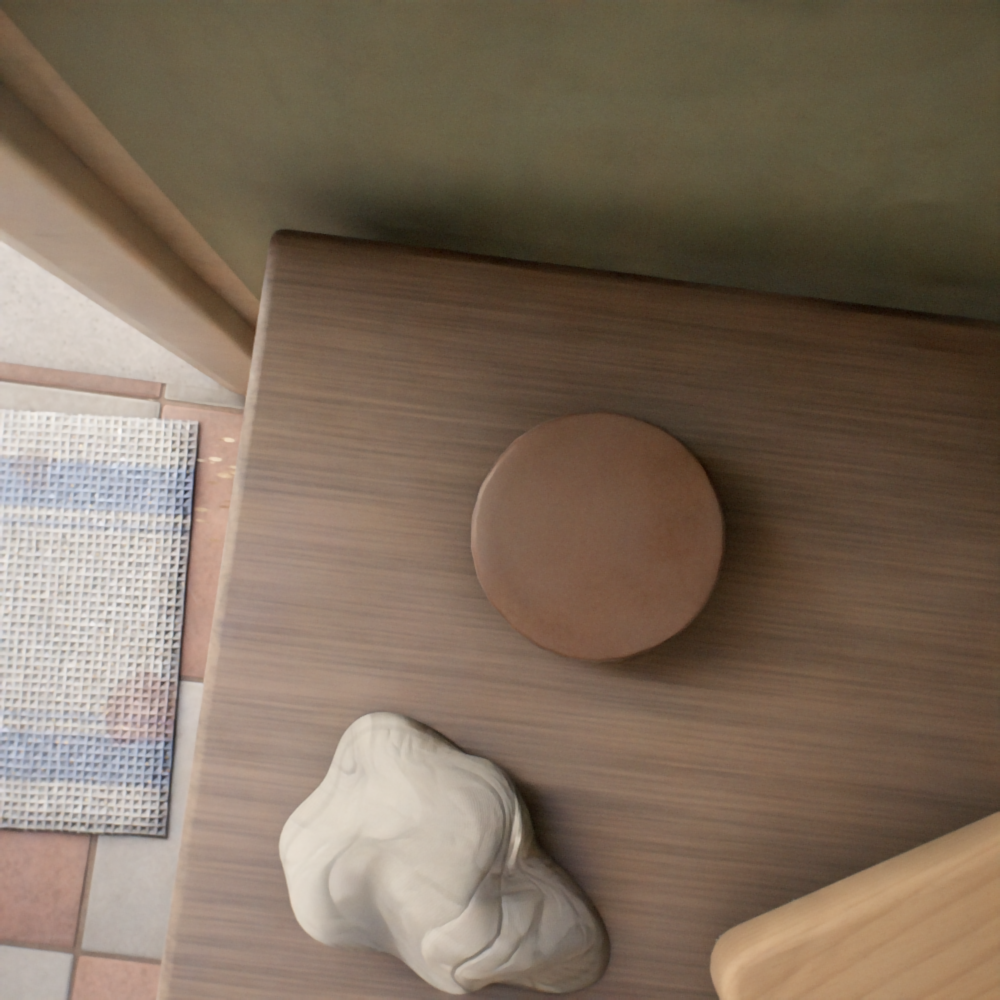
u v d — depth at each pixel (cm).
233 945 32.1
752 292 33.9
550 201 32.3
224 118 29.0
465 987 29.6
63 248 40.1
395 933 30.4
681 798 32.6
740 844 32.6
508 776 31.1
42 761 75.9
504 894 30.0
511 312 33.6
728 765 32.7
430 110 26.8
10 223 37.4
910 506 33.4
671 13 20.8
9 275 78.4
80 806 76.0
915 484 33.5
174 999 31.9
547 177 30.4
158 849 76.2
